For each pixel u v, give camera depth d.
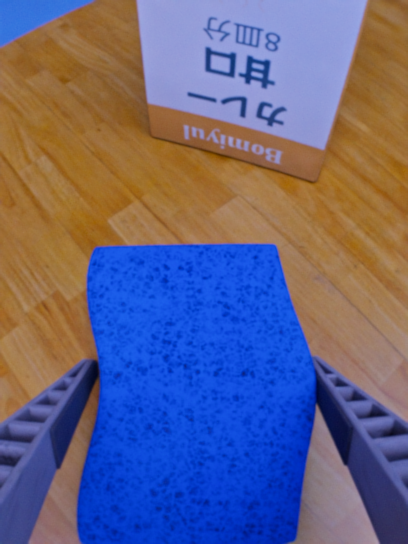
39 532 0.140
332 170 0.208
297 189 0.203
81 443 0.156
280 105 0.170
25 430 0.106
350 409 0.114
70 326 0.175
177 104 0.189
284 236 0.192
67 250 0.189
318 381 0.138
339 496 0.147
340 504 0.146
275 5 0.130
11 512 0.076
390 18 0.274
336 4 0.121
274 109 0.173
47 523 0.142
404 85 0.239
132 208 0.198
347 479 0.150
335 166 0.209
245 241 0.191
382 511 0.081
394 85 0.238
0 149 0.215
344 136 0.218
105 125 0.220
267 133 0.187
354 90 0.234
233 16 0.140
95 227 0.194
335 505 0.146
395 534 0.073
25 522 0.082
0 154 0.213
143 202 0.199
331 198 0.201
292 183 0.204
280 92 0.164
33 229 0.194
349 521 0.143
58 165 0.209
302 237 0.192
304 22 0.132
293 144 0.187
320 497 0.147
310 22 0.131
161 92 0.186
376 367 0.168
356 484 0.099
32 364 0.168
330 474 0.151
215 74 0.167
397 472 0.084
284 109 0.171
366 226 0.195
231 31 0.146
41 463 0.097
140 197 0.200
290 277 0.184
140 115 0.223
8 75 0.242
